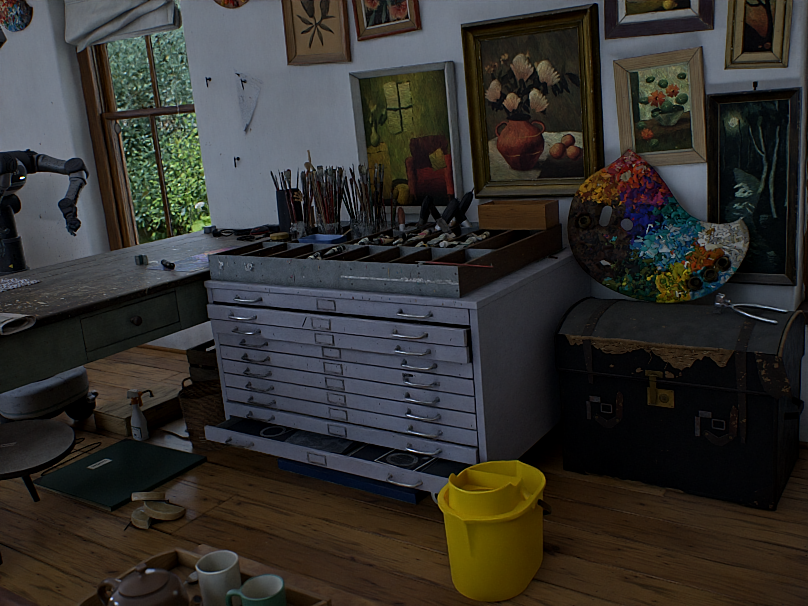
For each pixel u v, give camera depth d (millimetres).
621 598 2136
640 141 2951
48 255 5305
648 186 2894
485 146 3285
